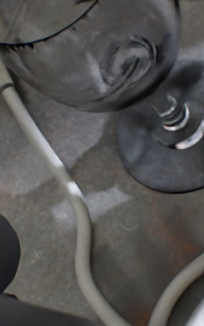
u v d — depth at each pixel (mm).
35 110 422
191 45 395
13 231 107
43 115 419
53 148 409
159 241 365
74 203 380
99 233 379
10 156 419
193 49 393
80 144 402
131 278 364
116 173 387
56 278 381
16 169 414
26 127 402
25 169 411
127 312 359
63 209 393
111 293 366
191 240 358
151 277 360
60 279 380
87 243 370
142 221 372
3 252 103
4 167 418
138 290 361
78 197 381
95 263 375
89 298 355
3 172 417
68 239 386
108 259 373
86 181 393
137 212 375
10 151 420
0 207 410
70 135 407
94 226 382
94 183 390
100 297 354
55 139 410
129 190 381
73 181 387
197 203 363
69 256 382
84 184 393
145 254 365
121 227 375
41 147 396
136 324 355
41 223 396
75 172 398
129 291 362
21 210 403
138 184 380
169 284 349
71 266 380
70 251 383
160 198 372
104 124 400
